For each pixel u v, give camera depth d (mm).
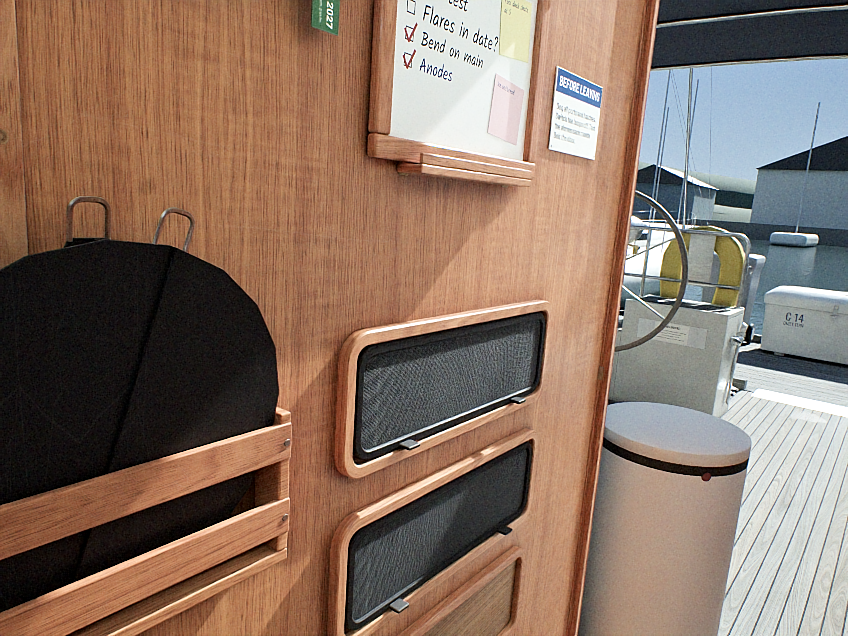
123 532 472
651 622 1384
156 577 485
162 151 472
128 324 431
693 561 1349
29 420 396
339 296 646
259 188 546
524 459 1040
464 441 894
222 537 529
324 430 662
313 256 609
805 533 2411
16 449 395
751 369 5086
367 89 627
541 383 1031
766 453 3231
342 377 660
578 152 1017
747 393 4354
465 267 820
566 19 919
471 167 731
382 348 696
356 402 678
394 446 744
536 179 929
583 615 1512
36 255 372
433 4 677
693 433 1390
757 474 2951
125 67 440
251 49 516
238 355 511
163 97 465
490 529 983
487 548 978
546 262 1001
